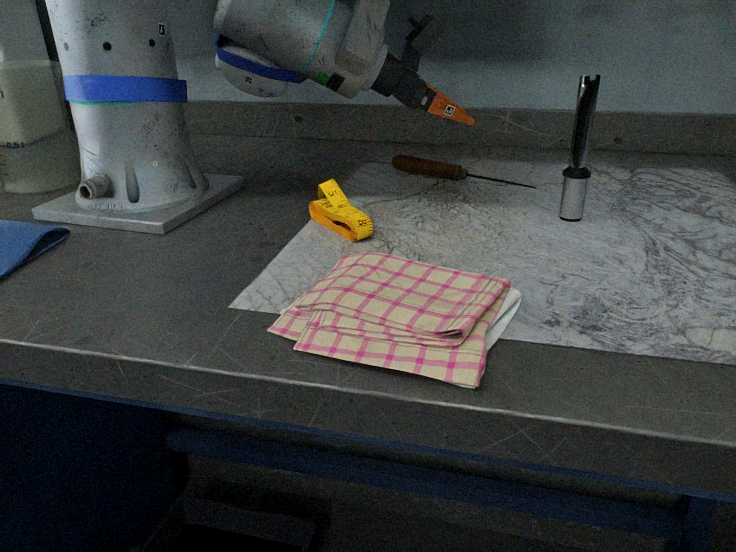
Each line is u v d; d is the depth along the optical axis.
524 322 0.472
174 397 0.446
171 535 1.314
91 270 0.580
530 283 0.533
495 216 0.685
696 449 0.355
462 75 0.960
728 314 0.477
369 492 1.425
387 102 1.009
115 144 0.666
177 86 0.693
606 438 0.367
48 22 1.101
